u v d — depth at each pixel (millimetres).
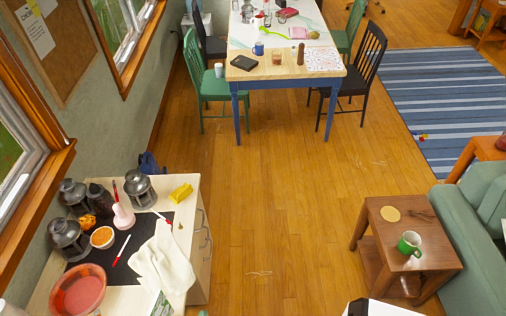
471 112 3058
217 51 3153
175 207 1493
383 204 1684
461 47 3970
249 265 2035
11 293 1165
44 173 1391
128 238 1375
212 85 2722
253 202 2384
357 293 1893
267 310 1839
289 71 2304
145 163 2228
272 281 1958
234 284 1951
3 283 1112
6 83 1222
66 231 1236
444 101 3194
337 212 2301
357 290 1906
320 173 2570
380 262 1863
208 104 3276
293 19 2949
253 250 2108
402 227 1583
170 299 1195
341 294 1892
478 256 1429
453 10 4799
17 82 1226
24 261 1237
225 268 2025
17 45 1248
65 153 1477
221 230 2222
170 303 1185
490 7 3668
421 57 3823
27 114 1333
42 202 1290
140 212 1478
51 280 1259
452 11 4774
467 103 3160
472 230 1517
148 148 2708
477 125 2923
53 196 1406
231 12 3106
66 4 1573
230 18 3006
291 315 1817
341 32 3377
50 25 1439
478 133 2846
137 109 2521
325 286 1928
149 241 1350
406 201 1693
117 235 1394
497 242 1648
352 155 2703
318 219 2264
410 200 1697
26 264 1247
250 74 2290
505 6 3516
